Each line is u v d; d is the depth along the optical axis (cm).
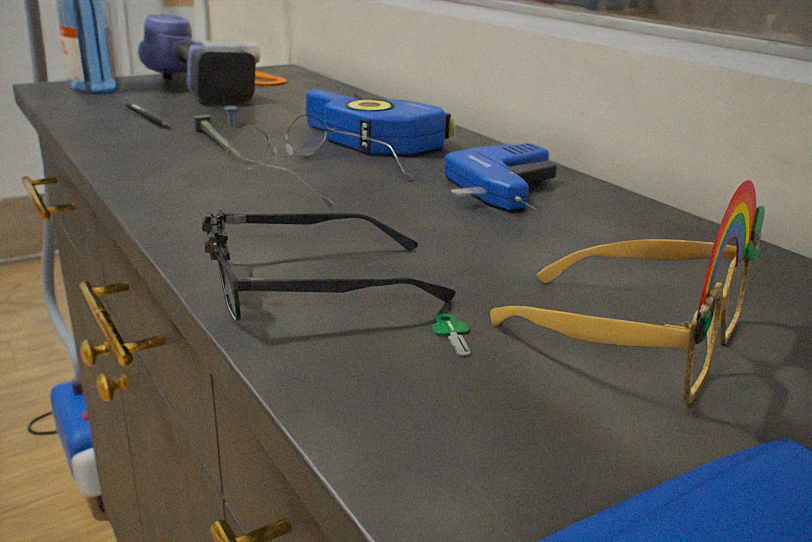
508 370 44.5
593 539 31.1
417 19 101.6
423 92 103.9
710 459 37.5
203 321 48.9
